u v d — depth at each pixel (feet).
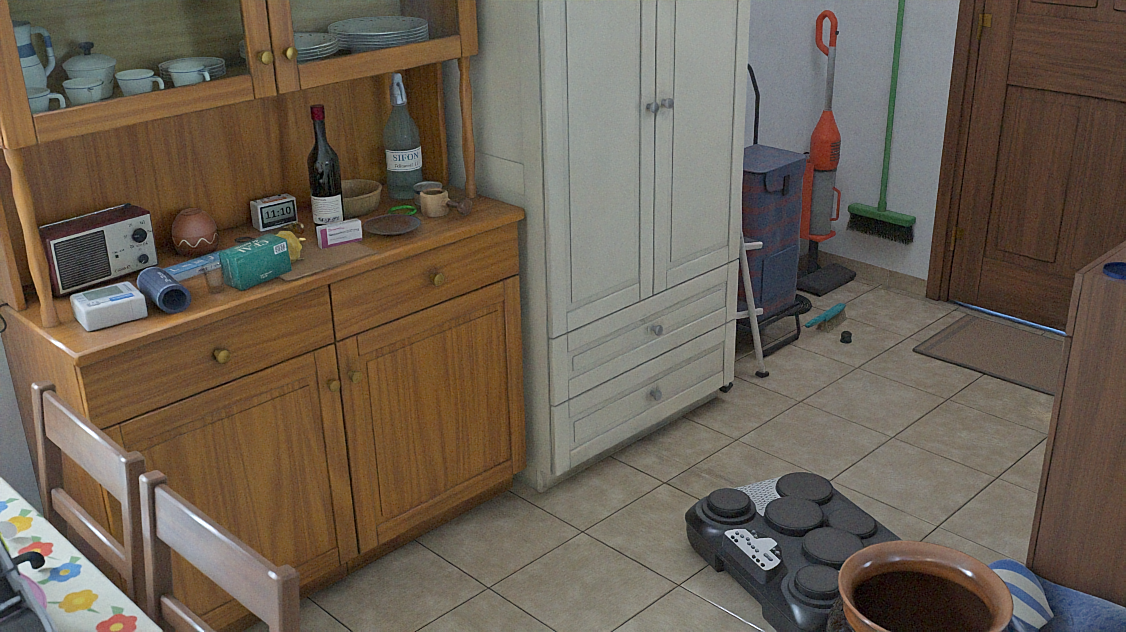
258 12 7.822
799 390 12.469
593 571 9.609
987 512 10.279
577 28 9.092
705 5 10.116
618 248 10.199
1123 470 8.234
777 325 14.019
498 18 9.156
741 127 10.976
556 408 10.195
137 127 8.420
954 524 10.121
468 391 9.738
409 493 9.580
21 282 8.136
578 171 9.557
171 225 8.826
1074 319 8.161
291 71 8.126
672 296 10.947
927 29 13.615
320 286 8.273
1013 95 13.154
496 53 9.299
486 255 9.433
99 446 5.905
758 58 13.598
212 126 8.838
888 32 13.985
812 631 8.389
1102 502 8.424
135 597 5.889
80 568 5.661
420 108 9.968
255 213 9.076
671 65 10.035
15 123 6.905
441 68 9.680
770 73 13.851
